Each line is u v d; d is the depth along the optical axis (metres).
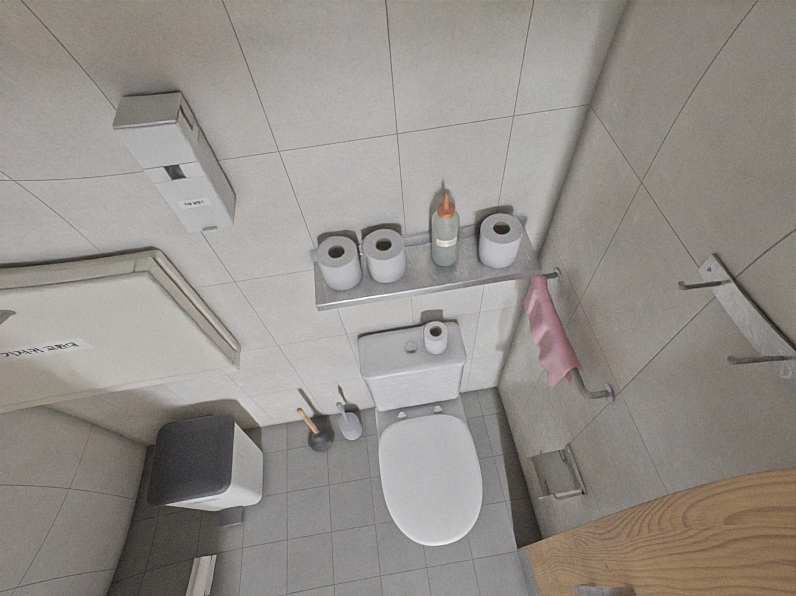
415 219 1.129
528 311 1.303
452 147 0.959
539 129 0.955
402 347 1.533
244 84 0.778
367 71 0.791
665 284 0.766
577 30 0.790
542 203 1.153
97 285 1.004
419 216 1.122
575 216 1.069
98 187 0.912
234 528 1.979
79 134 0.818
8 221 0.964
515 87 0.862
